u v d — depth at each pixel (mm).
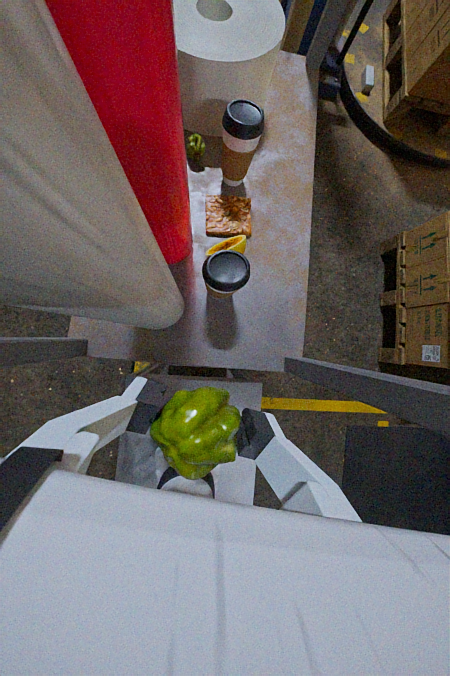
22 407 910
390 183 1242
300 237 345
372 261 1174
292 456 61
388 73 1203
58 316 964
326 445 1043
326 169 1201
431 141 1211
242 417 86
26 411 910
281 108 367
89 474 913
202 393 67
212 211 322
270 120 362
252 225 338
